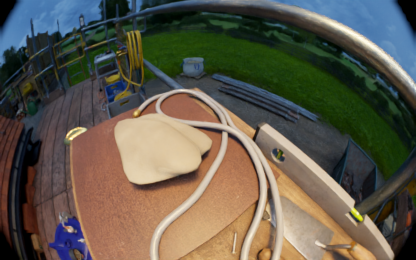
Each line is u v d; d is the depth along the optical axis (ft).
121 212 0.615
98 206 0.605
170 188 0.758
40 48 4.876
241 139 0.972
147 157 0.687
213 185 0.789
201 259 0.534
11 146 1.621
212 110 1.371
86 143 0.911
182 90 1.423
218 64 32.501
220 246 0.590
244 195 0.749
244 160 0.920
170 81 2.627
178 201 0.708
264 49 52.024
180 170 0.656
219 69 30.025
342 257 0.380
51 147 3.681
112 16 99.294
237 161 0.913
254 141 1.052
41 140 3.797
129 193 0.703
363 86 32.749
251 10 0.849
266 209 0.733
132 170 0.671
